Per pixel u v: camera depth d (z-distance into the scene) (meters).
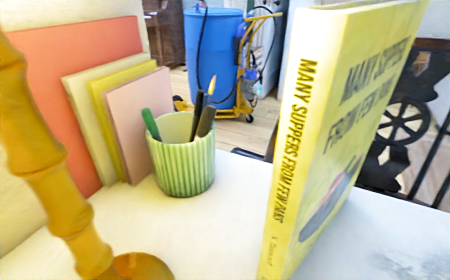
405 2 0.161
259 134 2.039
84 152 0.345
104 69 0.329
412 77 0.450
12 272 0.275
